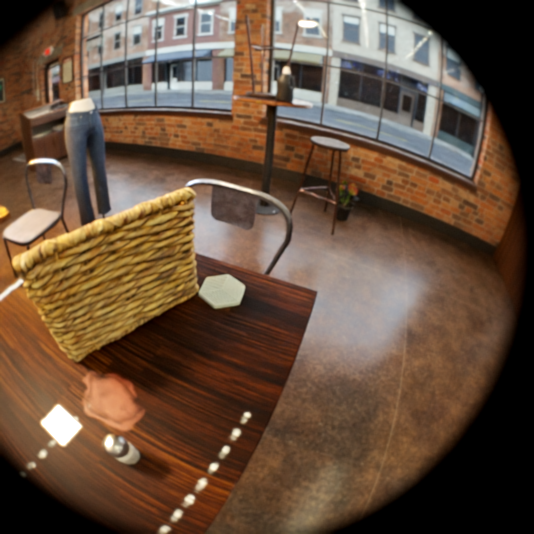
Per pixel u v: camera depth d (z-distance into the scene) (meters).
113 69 3.639
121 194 2.837
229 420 0.396
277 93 1.885
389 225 2.512
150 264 0.495
